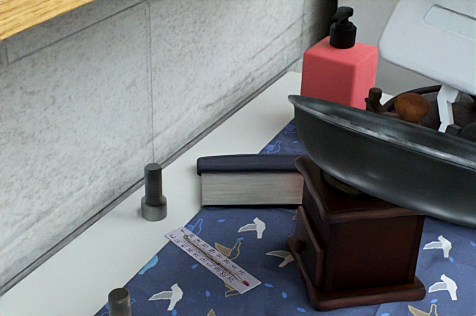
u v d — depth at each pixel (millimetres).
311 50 1033
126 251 853
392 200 431
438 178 403
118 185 932
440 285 817
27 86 743
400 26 620
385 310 780
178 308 773
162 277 814
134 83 905
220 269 827
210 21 1025
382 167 416
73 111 817
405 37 619
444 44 607
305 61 1035
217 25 1045
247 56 1152
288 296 794
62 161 823
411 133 585
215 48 1057
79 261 835
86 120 841
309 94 1053
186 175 995
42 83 761
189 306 776
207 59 1046
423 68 616
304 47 1342
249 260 844
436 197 410
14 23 414
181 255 848
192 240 870
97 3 804
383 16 1252
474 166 391
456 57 604
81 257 841
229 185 959
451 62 606
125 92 893
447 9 606
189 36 987
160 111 973
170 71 969
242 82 1160
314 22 1353
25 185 779
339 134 430
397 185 416
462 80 603
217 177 975
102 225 894
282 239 880
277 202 930
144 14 885
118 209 923
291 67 1314
